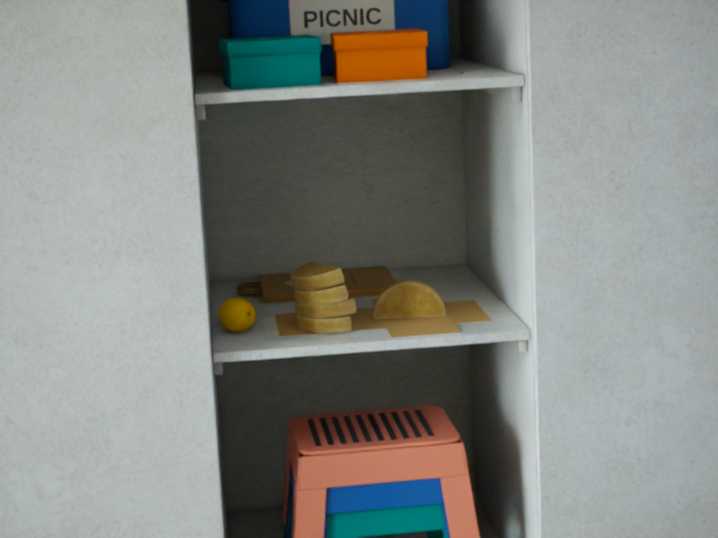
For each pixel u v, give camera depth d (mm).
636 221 2544
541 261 2540
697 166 2536
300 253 3173
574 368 2586
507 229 2746
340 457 2658
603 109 2498
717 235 2565
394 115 3135
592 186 2523
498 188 2805
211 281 3165
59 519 2539
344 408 3255
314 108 3113
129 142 2422
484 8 2821
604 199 2530
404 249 3197
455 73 2639
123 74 2398
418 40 2533
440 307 2722
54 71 2385
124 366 2497
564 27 2462
